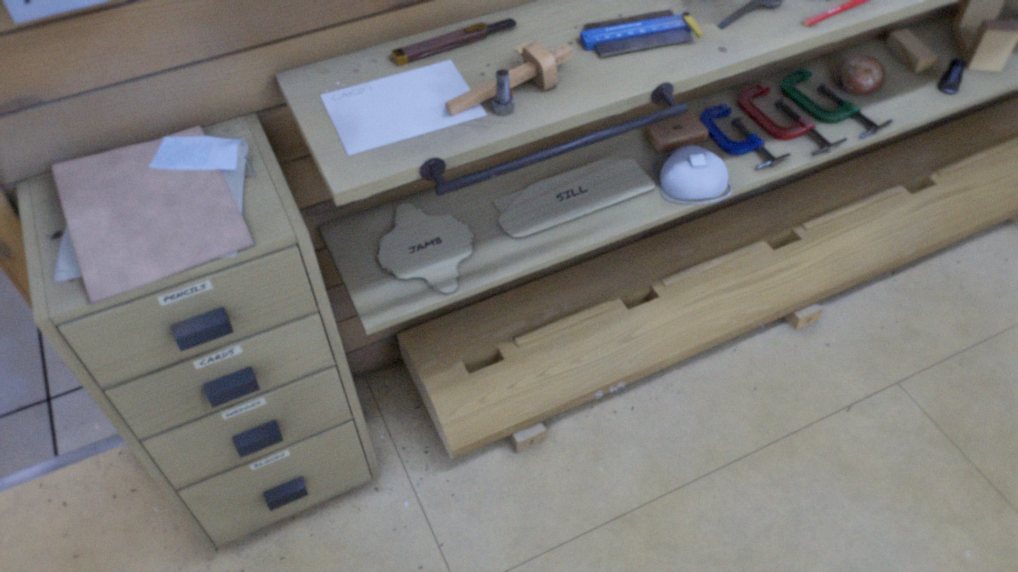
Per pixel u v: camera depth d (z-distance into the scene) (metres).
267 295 1.199
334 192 1.114
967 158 2.151
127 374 1.186
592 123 1.685
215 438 1.377
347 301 1.734
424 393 1.785
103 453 1.831
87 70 1.157
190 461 1.391
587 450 1.816
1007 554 1.651
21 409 1.908
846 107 1.715
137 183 1.194
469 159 1.179
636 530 1.696
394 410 1.889
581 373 1.794
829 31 1.336
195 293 1.135
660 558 1.658
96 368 1.151
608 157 1.656
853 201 2.071
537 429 1.801
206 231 1.144
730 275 1.922
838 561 1.648
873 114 1.728
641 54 1.303
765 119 1.706
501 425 1.736
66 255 1.125
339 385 1.427
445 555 1.669
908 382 1.914
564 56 1.245
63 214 1.181
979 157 2.153
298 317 1.268
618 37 1.308
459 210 1.567
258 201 1.191
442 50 1.312
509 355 1.788
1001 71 1.814
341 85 1.265
